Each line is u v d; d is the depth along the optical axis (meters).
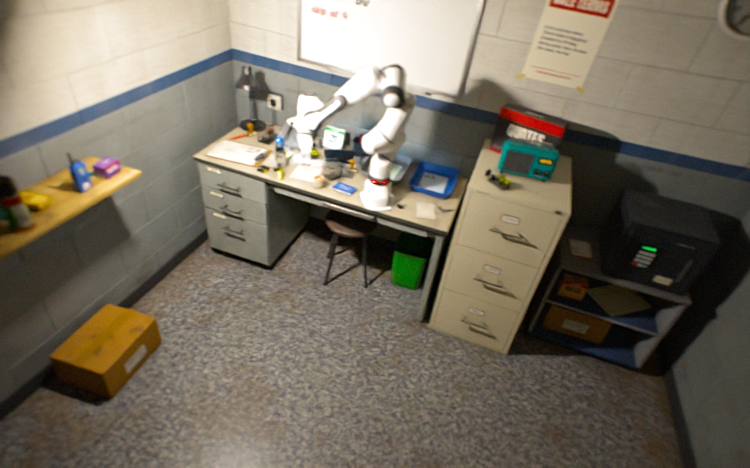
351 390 2.408
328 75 2.765
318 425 2.241
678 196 2.499
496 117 2.573
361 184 2.610
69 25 1.868
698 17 2.068
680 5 2.064
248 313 2.737
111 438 2.096
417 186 2.655
